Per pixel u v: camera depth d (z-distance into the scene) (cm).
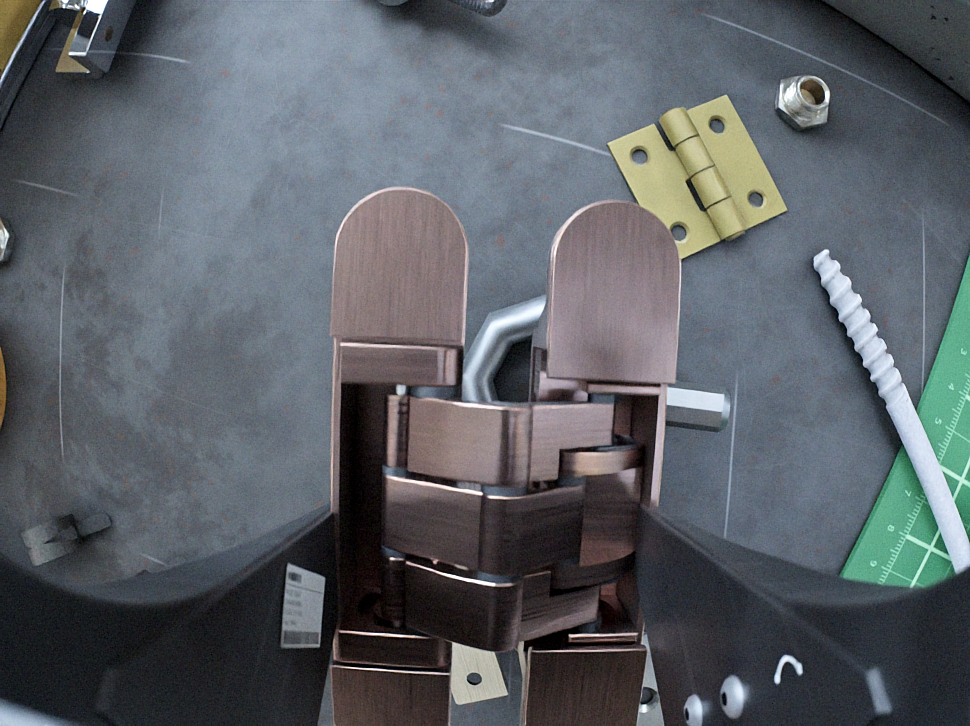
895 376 18.2
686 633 10.2
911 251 19.0
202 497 20.6
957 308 18.7
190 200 20.2
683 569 10.5
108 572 21.0
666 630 11.3
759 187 19.0
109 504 20.8
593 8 19.2
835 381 19.4
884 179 18.9
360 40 19.6
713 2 19.0
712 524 19.8
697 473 19.7
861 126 18.9
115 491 20.8
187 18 19.9
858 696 5.1
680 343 19.6
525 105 19.5
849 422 19.4
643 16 19.1
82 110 20.2
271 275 20.1
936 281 19.0
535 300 18.6
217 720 7.0
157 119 20.1
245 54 19.8
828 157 19.0
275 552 9.6
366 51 19.6
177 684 6.1
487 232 19.7
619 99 19.3
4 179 20.5
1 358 20.7
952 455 18.9
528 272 19.7
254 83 19.9
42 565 21.2
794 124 18.7
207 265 20.2
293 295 20.1
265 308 20.2
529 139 19.5
